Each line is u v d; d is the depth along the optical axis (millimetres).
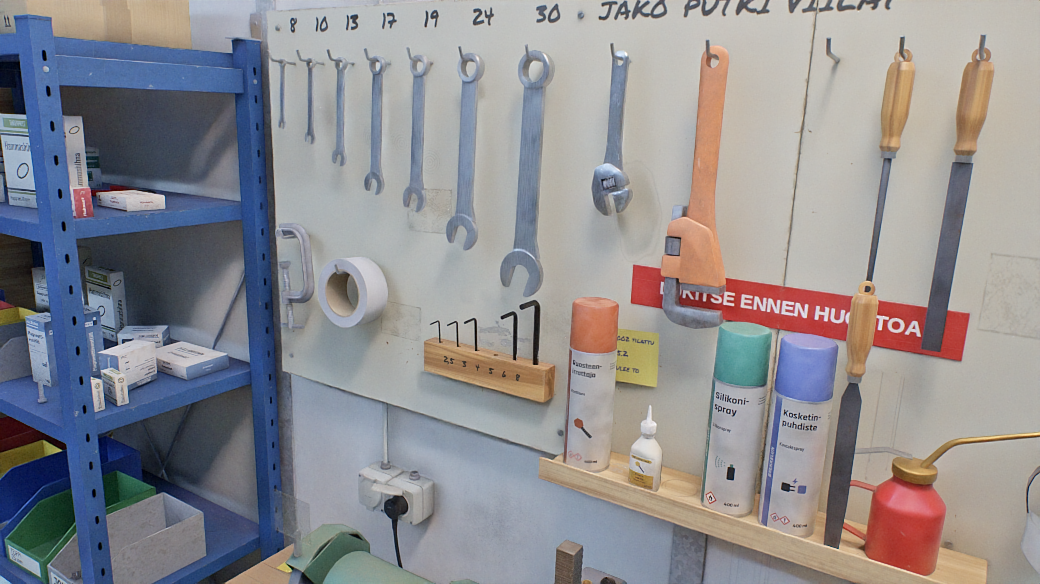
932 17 789
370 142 1247
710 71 882
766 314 941
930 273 835
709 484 935
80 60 1147
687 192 969
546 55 1008
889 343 869
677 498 972
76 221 1207
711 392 924
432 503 1378
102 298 1685
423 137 1145
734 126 921
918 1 793
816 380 839
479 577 1363
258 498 1611
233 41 1385
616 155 974
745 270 946
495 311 1172
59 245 1152
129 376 1404
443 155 1170
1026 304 791
